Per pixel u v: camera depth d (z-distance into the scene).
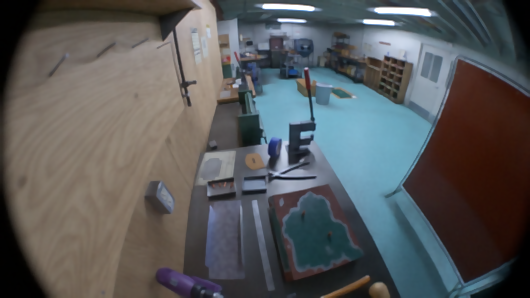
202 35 1.290
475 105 0.578
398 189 1.671
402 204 1.493
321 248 0.508
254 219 0.670
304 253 0.499
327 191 0.722
